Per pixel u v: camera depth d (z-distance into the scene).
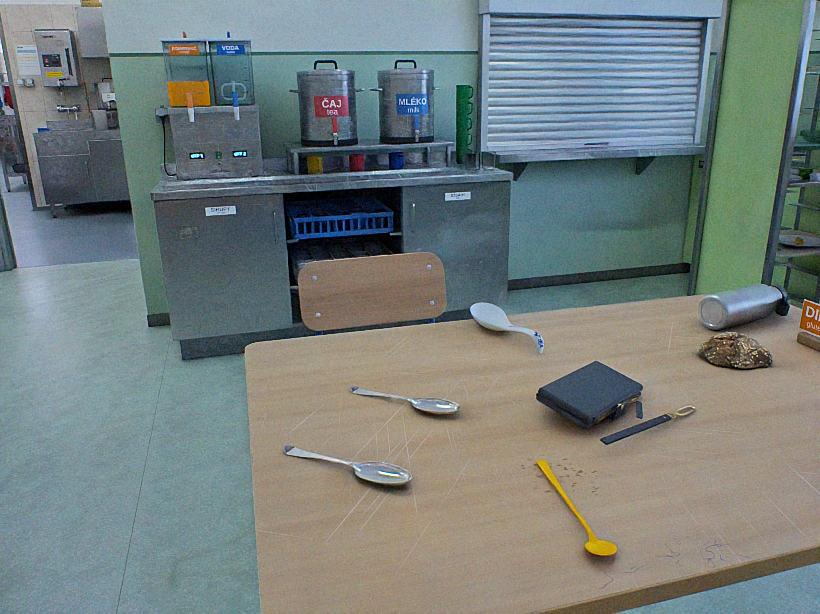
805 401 1.018
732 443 0.904
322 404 1.036
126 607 1.636
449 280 3.329
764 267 2.275
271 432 0.954
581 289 4.124
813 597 1.629
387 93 3.179
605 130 3.915
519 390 1.073
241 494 2.094
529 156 3.641
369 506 0.782
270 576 0.671
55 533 1.915
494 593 0.644
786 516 0.749
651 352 1.214
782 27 2.114
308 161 3.239
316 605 0.632
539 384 1.093
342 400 1.048
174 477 2.190
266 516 0.766
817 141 2.527
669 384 1.084
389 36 3.461
